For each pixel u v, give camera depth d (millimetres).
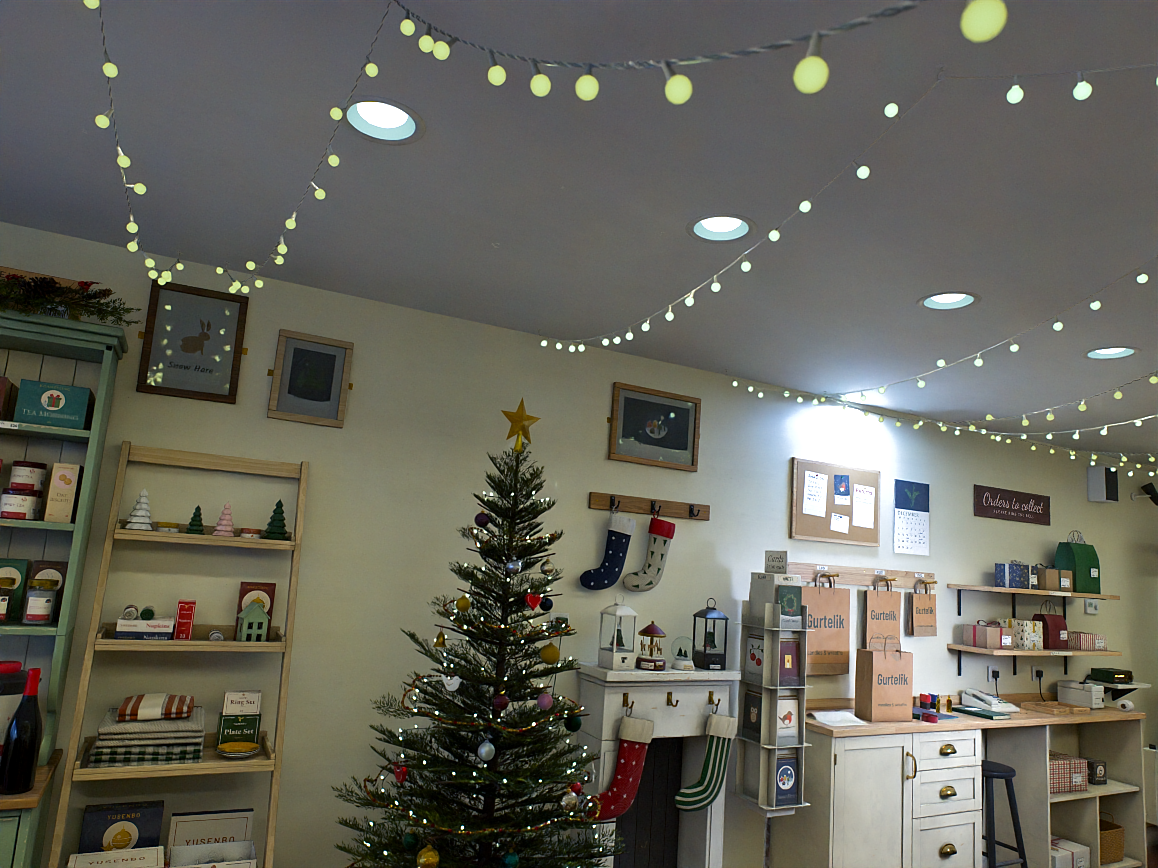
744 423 3653
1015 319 2594
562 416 3210
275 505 2585
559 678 3081
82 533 2188
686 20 1282
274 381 2678
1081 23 1220
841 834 3198
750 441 3659
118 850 2217
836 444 3915
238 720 2463
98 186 2079
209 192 2068
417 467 2904
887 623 3881
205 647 2338
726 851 3359
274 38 1405
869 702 3477
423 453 2920
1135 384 3280
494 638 2432
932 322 2686
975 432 4433
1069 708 4091
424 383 2951
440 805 2365
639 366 3412
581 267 2414
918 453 4192
